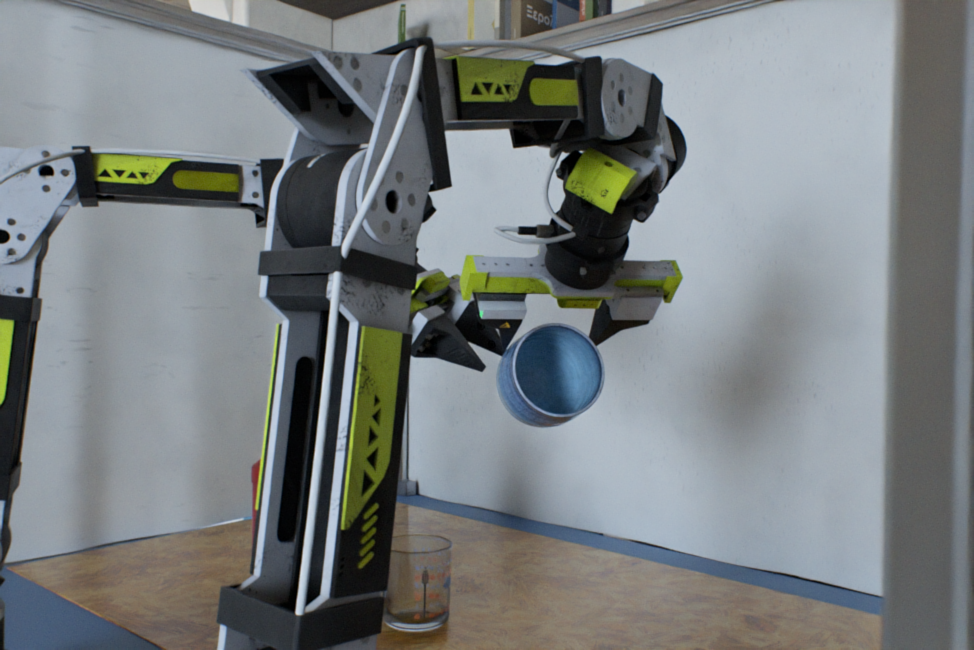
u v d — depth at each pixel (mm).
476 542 1359
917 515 128
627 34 1372
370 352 441
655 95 661
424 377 1710
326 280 435
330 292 430
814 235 1198
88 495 1319
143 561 1245
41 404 1270
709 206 1294
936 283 127
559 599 1096
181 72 1411
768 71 1235
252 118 1505
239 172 798
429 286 822
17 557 1255
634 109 641
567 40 1424
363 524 442
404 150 457
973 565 127
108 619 1017
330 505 437
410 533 1409
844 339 1170
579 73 592
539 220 1507
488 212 1593
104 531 1343
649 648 942
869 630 1010
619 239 684
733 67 1268
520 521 1506
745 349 1256
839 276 1174
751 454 1252
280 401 470
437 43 467
